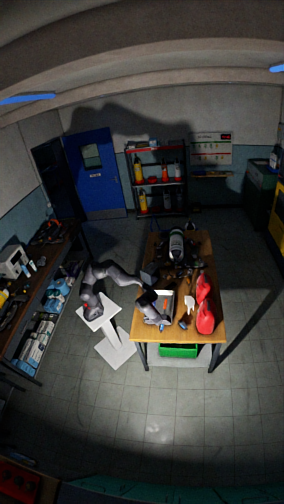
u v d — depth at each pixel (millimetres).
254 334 2375
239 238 3839
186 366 2056
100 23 419
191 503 792
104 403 2024
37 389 2186
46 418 1911
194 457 1498
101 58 542
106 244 4293
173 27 416
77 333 2776
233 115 3377
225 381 2023
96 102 3522
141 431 1761
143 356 1966
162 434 1714
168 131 3798
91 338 2693
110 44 466
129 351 2475
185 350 2010
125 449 1634
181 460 1495
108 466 1512
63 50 479
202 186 4507
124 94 3382
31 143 3034
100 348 2551
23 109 2089
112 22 417
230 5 341
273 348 2181
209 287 1671
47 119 3377
